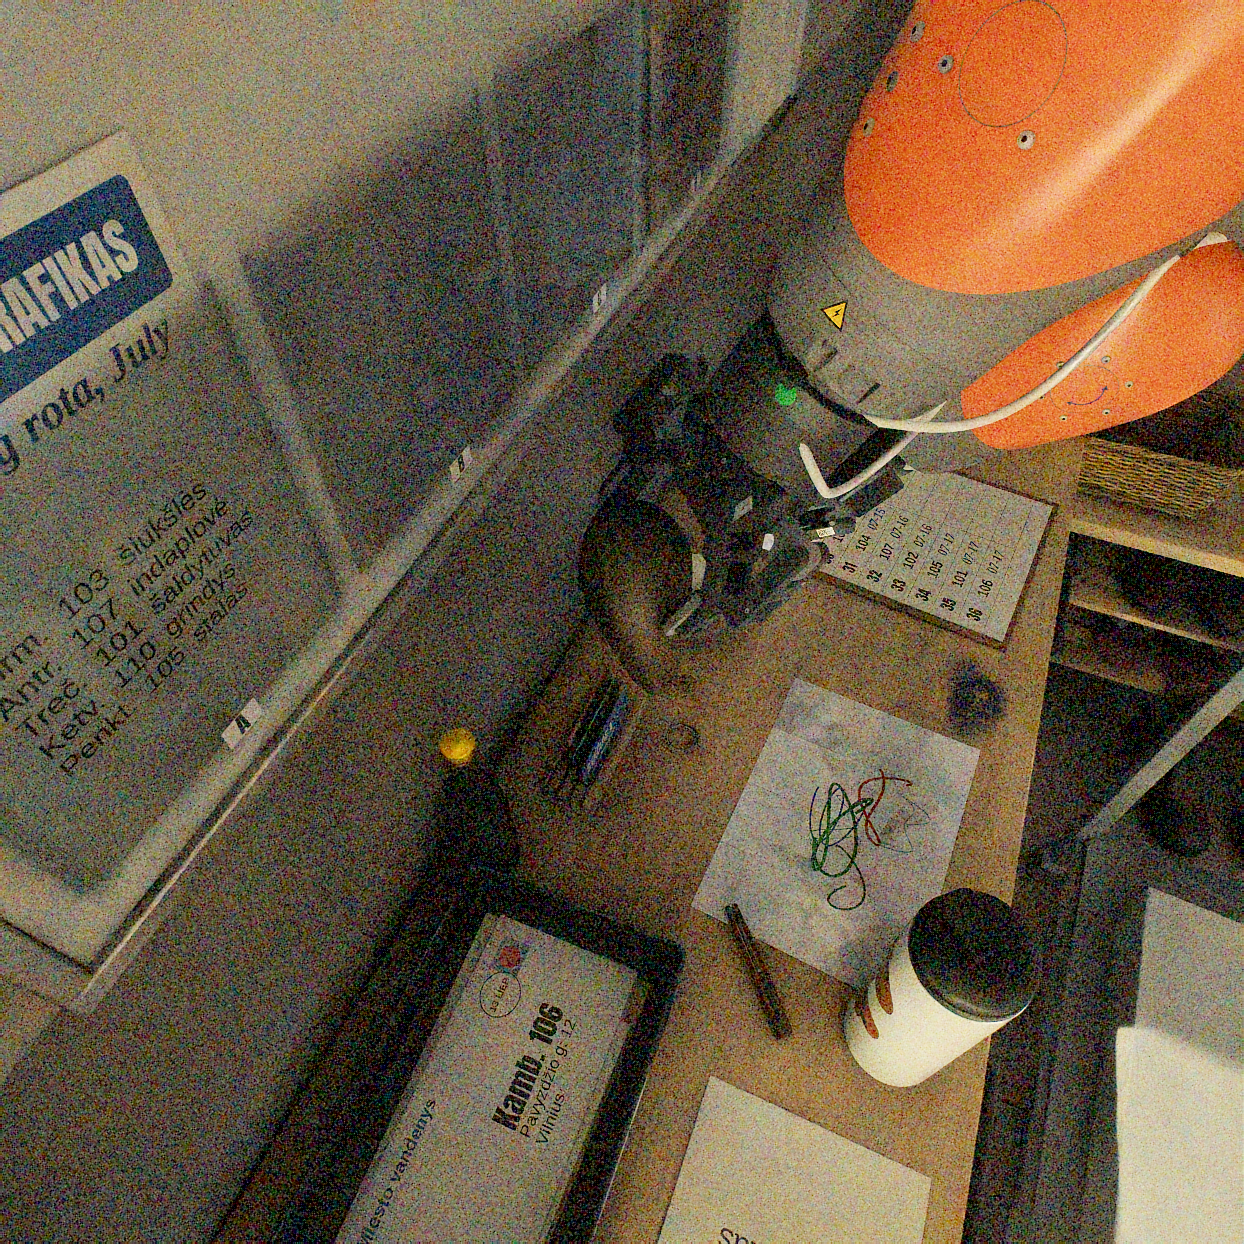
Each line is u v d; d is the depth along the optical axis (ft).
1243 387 5.206
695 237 2.535
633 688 2.447
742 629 2.670
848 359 1.088
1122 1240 3.230
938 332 1.027
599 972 1.978
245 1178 1.775
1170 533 4.908
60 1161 1.226
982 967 1.394
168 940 1.288
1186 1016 3.715
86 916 1.062
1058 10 0.793
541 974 1.977
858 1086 1.870
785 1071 1.889
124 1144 1.352
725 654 2.610
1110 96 0.798
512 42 1.307
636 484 1.607
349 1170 1.771
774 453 1.246
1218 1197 3.313
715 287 2.901
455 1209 1.699
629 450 1.544
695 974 2.019
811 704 2.489
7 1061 1.073
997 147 0.868
